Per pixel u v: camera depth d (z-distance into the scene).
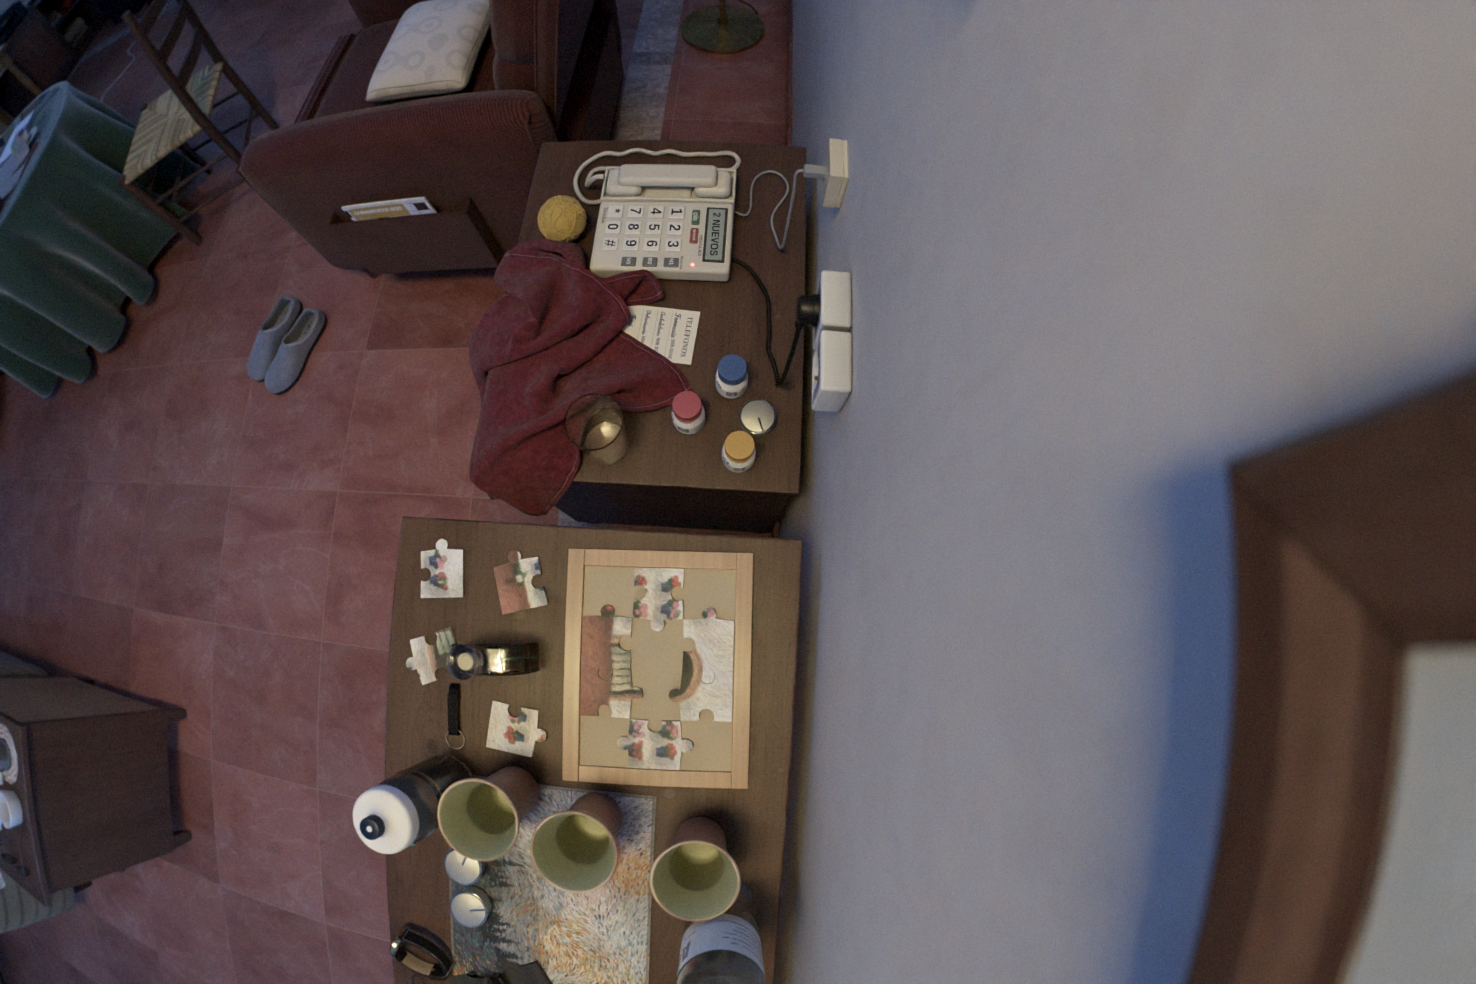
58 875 0.768
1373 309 0.069
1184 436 0.130
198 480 1.456
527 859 0.657
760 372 0.850
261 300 1.538
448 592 0.699
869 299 0.517
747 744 0.673
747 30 1.659
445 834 0.545
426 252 1.276
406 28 1.035
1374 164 0.060
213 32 1.783
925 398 0.353
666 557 0.703
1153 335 0.141
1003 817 0.211
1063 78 0.171
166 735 1.257
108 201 1.203
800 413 0.842
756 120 1.621
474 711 0.684
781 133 1.614
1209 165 0.109
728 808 0.671
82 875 0.848
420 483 1.456
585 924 0.646
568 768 0.667
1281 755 0.070
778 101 1.634
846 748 0.509
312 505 1.447
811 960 0.552
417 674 0.689
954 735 0.273
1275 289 0.095
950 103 0.292
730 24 1.652
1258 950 0.063
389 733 0.678
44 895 0.691
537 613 0.702
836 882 0.488
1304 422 0.090
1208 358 0.119
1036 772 0.192
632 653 0.692
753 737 0.683
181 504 1.445
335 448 1.469
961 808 0.253
